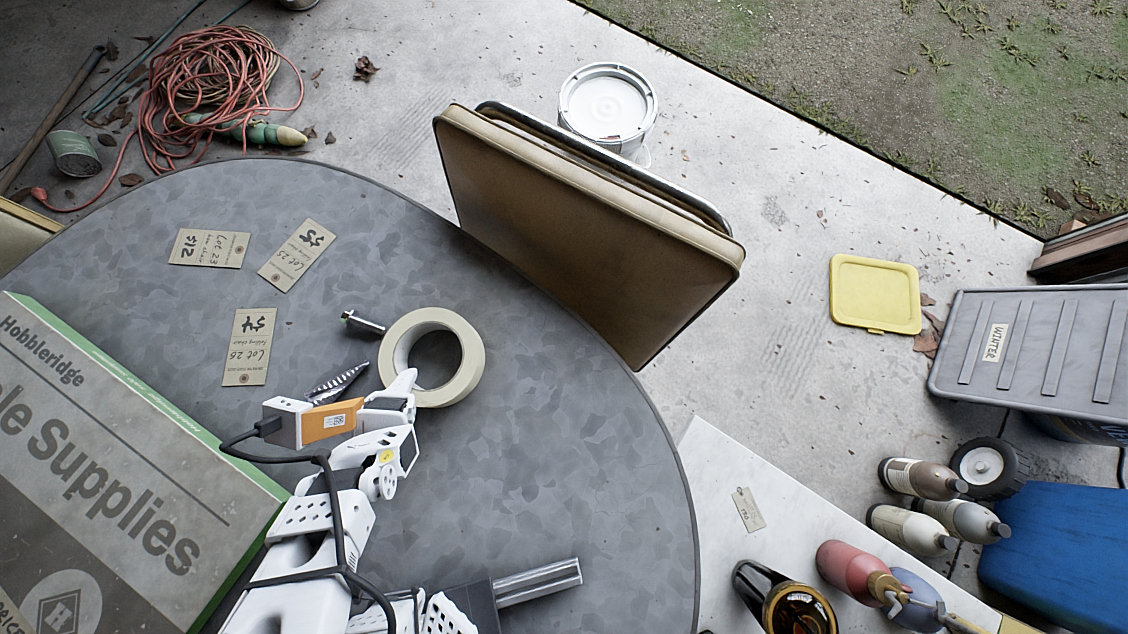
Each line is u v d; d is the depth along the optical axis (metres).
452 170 0.492
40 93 1.486
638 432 0.443
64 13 1.589
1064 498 0.977
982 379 1.109
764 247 1.329
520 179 0.436
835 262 1.301
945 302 1.280
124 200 0.518
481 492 0.427
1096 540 0.886
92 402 0.421
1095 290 1.035
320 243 0.501
